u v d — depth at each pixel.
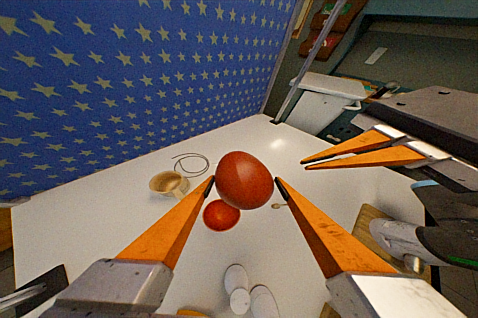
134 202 0.333
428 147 0.085
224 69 0.388
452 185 0.086
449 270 0.836
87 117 0.269
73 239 0.268
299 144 0.586
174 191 0.276
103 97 0.261
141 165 0.418
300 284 0.252
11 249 0.709
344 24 0.889
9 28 0.155
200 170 0.427
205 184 0.093
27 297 0.191
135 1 0.197
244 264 0.266
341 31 0.938
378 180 0.472
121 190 0.353
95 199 0.329
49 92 0.212
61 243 0.262
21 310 0.194
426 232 0.249
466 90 0.789
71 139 0.281
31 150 0.254
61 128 0.257
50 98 0.218
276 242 0.299
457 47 0.720
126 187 0.360
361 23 0.754
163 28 0.239
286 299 0.236
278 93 1.634
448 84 0.815
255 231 0.312
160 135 0.429
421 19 0.652
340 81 0.697
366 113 0.121
